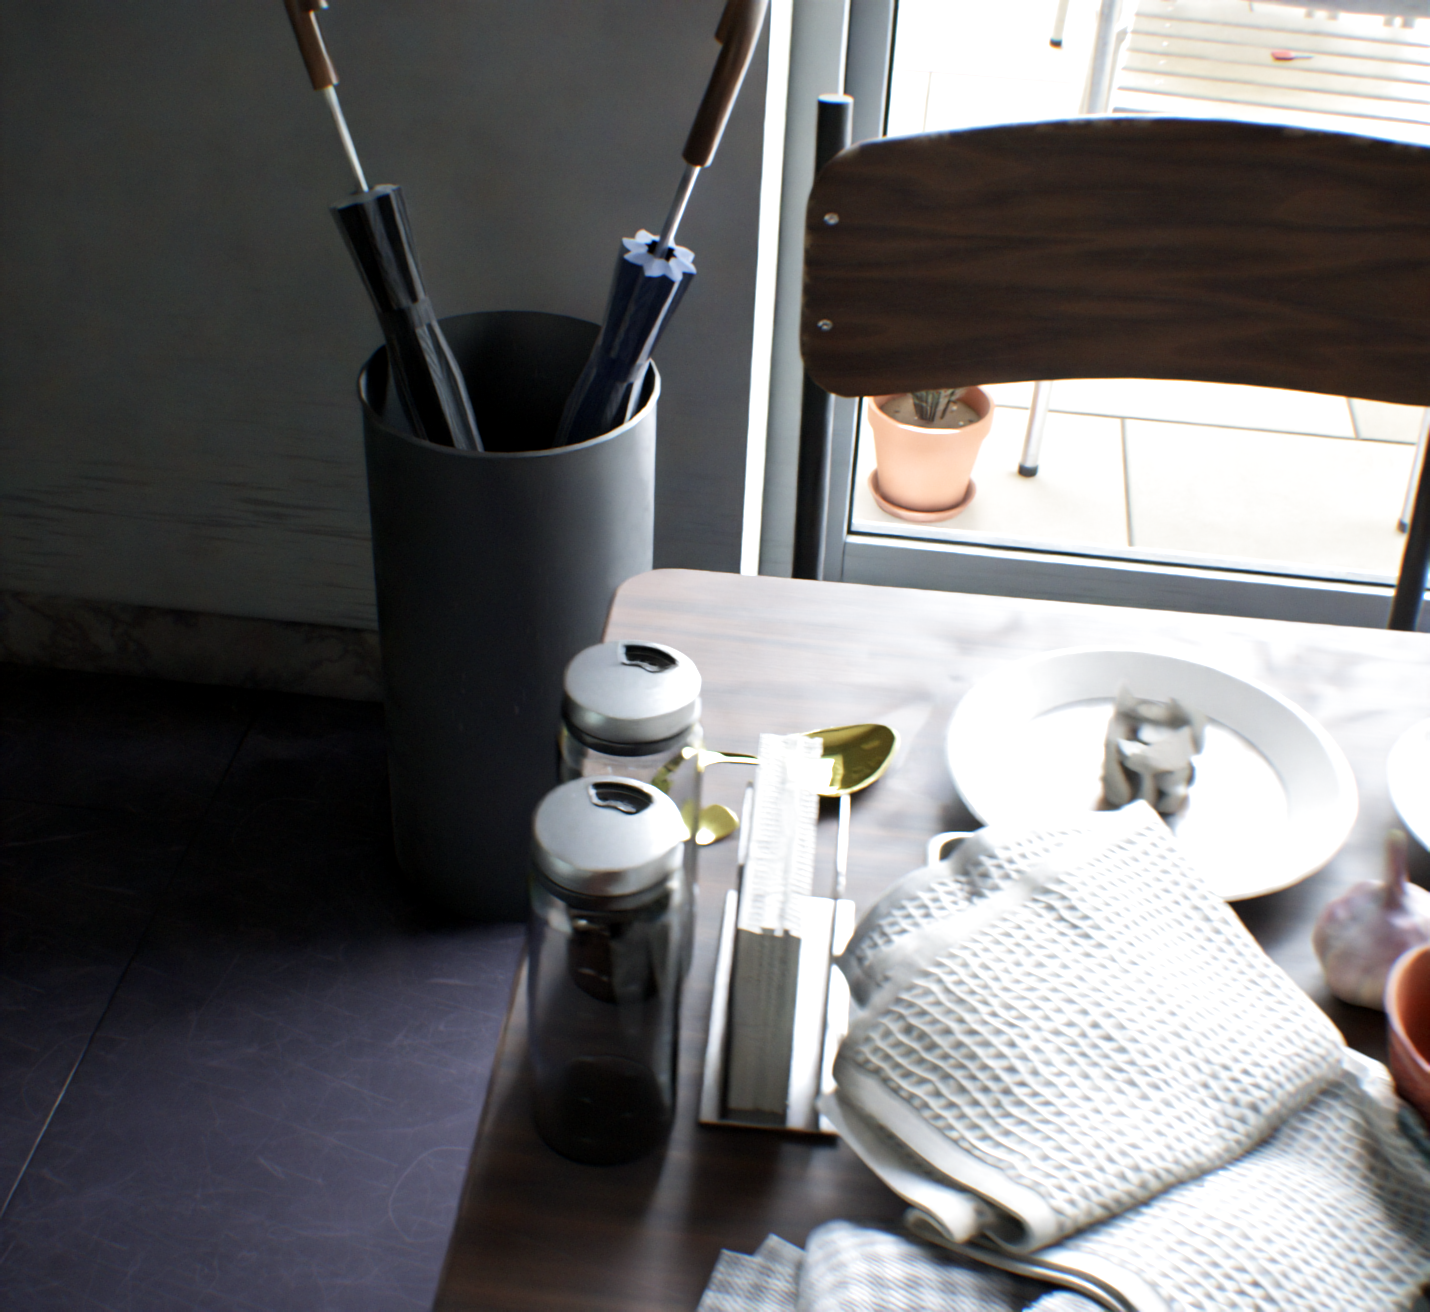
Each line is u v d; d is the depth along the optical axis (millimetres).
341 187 1802
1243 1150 687
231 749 2065
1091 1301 610
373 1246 1585
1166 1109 672
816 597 995
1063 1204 633
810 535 1427
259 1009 1780
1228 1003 723
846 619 981
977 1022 689
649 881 638
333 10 1708
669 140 1736
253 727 2094
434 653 1714
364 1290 1552
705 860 840
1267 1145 710
